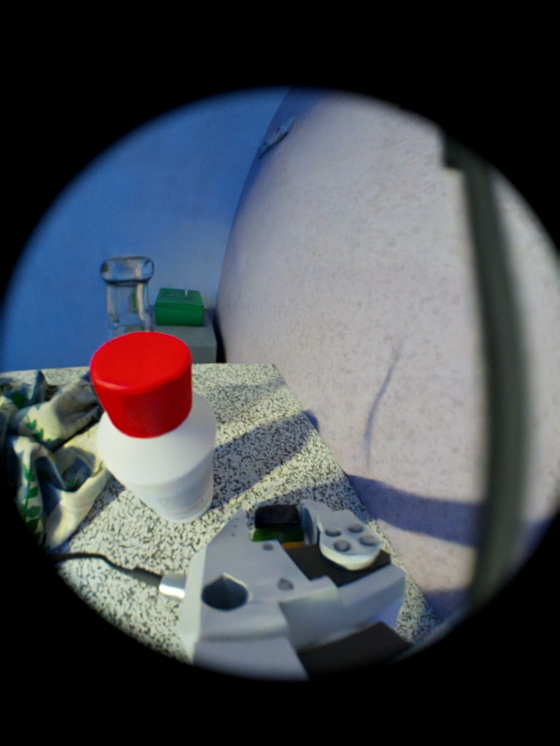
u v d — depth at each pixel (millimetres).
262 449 159
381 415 136
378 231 120
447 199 65
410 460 113
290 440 178
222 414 174
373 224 122
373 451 142
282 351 268
